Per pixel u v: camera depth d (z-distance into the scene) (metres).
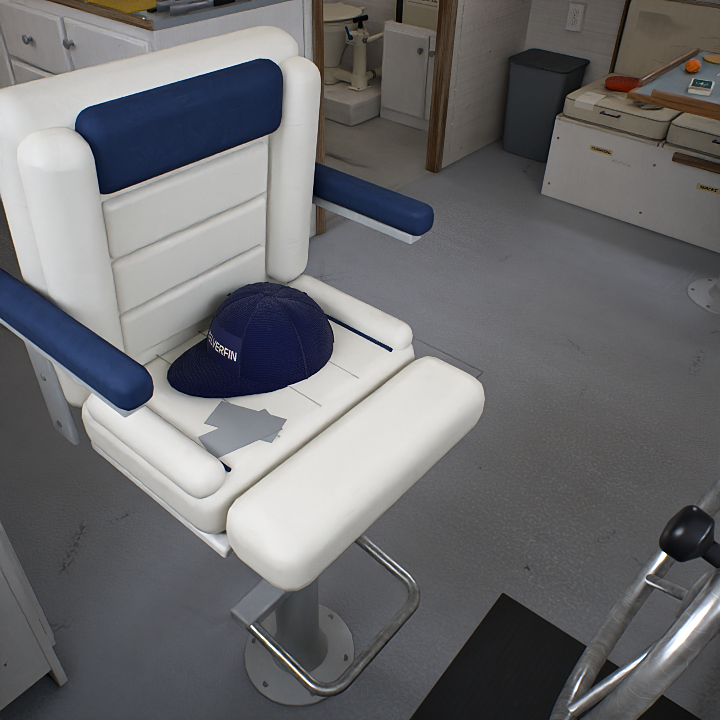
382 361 1.048
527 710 1.376
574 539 1.704
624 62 3.176
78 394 0.975
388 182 3.286
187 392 0.957
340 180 1.070
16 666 1.277
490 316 2.440
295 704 1.374
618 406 2.085
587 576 1.623
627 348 2.309
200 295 1.033
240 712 1.368
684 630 0.507
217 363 0.995
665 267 2.721
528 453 1.928
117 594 1.566
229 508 0.867
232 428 0.924
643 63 3.123
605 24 3.239
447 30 2.979
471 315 2.443
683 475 1.874
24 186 0.738
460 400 0.985
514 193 3.216
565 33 3.377
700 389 2.153
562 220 3.014
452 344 2.310
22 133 0.714
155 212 0.881
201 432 0.920
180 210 0.913
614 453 1.933
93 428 0.961
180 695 1.392
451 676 1.427
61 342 0.746
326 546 0.815
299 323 0.982
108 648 1.466
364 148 3.603
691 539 0.509
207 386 0.966
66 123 0.740
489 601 1.568
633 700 0.524
